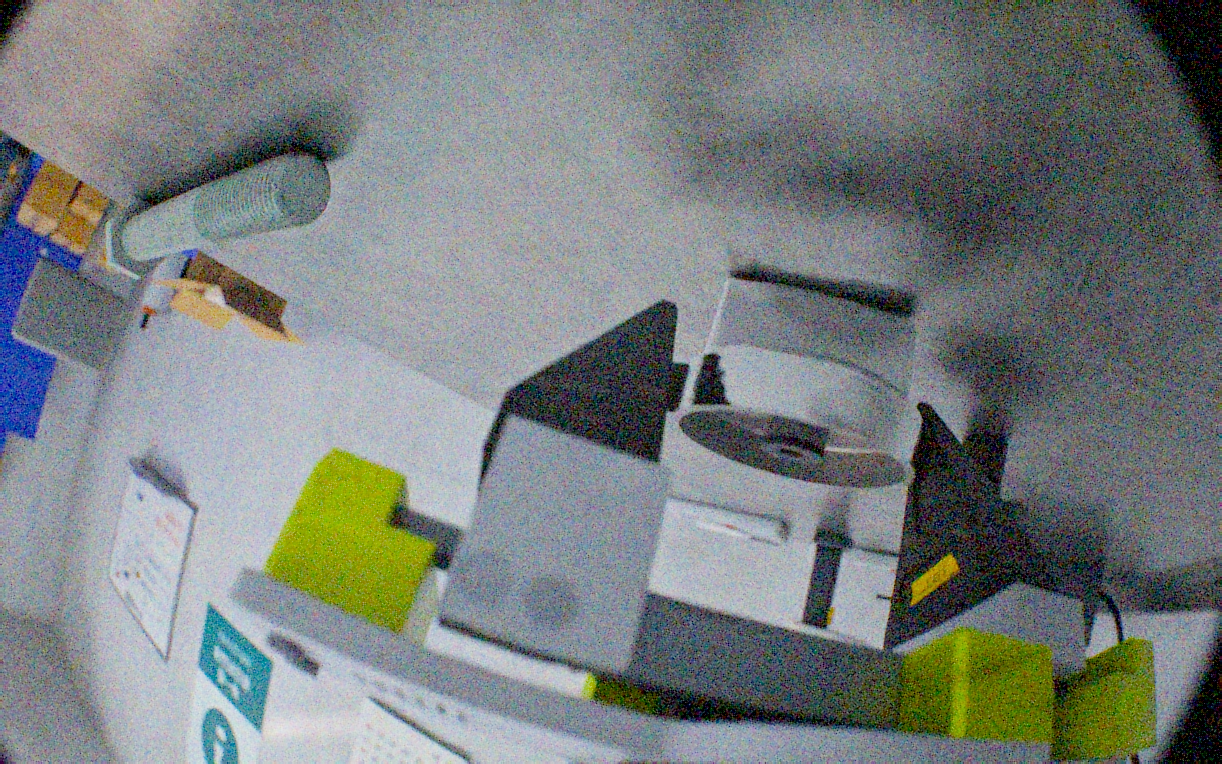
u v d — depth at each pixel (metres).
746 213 0.118
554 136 0.111
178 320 2.288
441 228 0.168
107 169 0.173
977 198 0.085
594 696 0.091
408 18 0.085
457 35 0.088
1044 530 0.317
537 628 0.065
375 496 0.082
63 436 2.562
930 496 0.121
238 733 1.347
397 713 1.132
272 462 1.578
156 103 0.122
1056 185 0.072
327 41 0.093
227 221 0.145
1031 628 0.077
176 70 0.106
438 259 0.192
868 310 0.132
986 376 0.148
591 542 0.073
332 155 0.138
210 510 1.689
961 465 0.119
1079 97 0.054
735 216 0.120
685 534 0.986
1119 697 0.065
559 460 0.078
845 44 0.067
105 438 2.462
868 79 0.072
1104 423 0.142
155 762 1.542
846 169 0.093
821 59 0.072
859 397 0.109
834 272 0.128
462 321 0.255
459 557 0.068
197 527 1.708
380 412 1.413
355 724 1.173
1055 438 0.169
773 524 0.653
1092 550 0.335
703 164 0.107
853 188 0.097
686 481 0.545
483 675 0.064
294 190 0.133
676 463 0.460
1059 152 0.065
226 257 0.255
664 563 0.986
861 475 0.148
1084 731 0.069
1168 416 0.117
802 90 0.079
